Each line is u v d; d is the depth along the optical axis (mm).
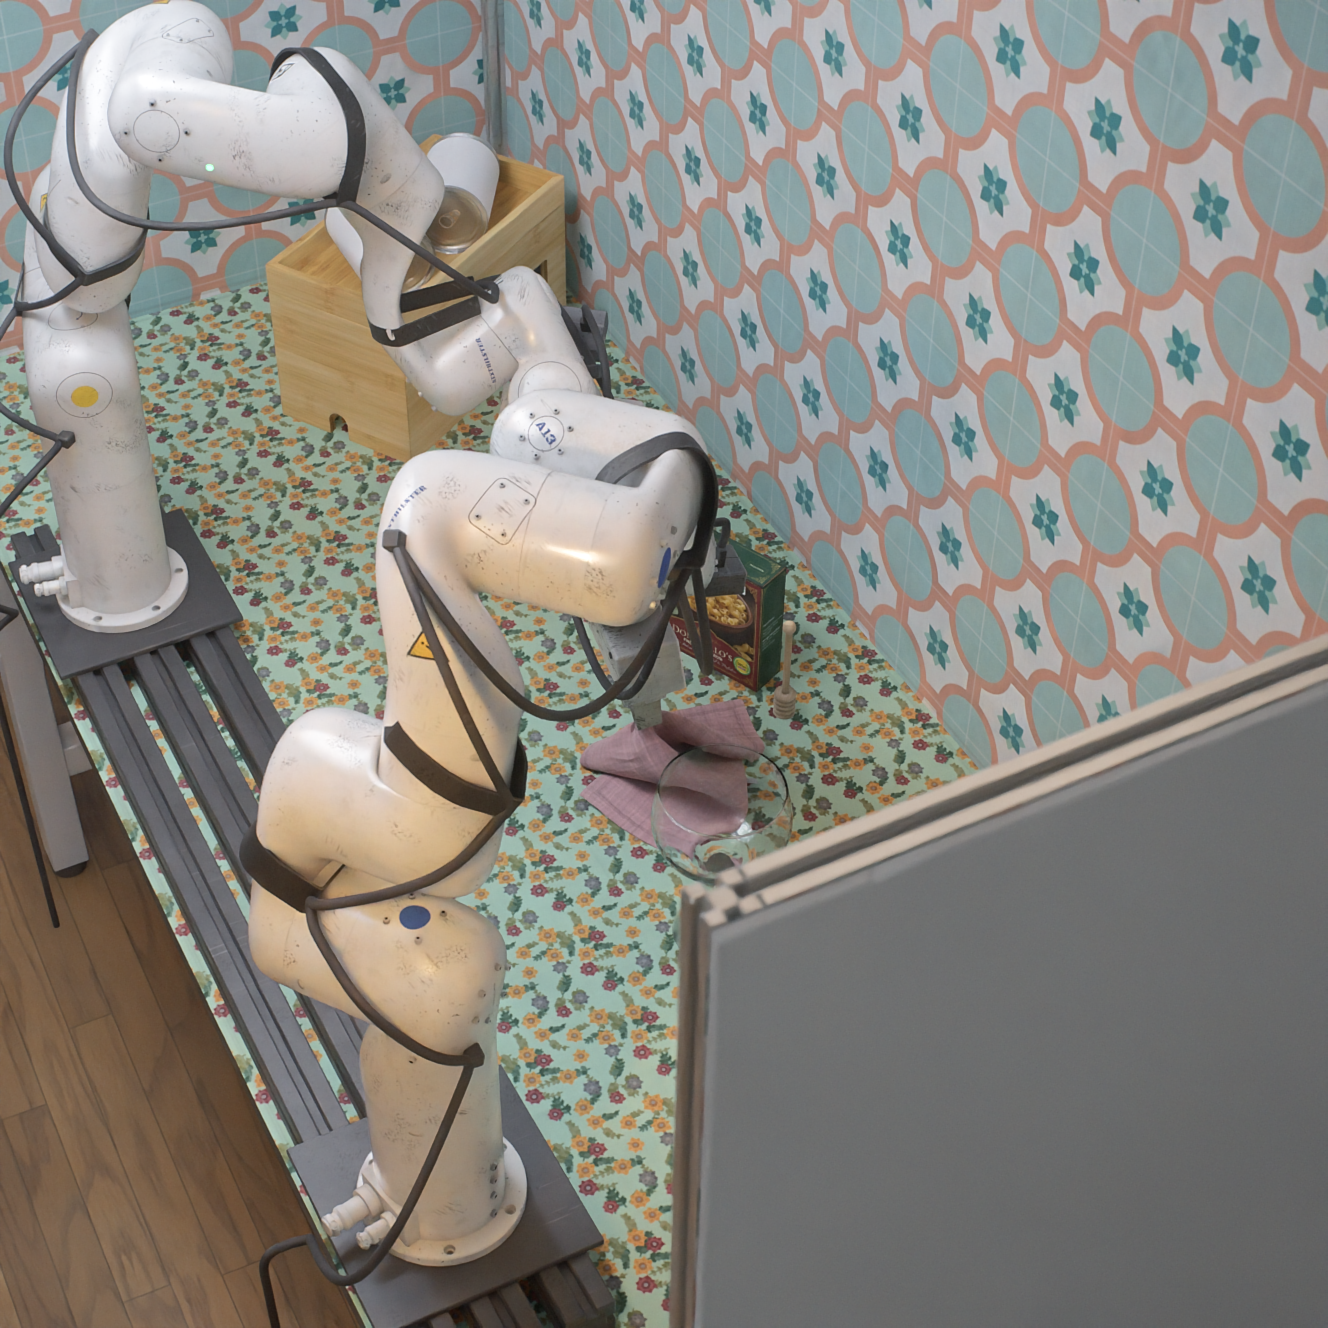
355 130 1775
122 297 1941
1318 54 1380
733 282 2235
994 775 765
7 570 2279
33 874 3017
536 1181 1715
